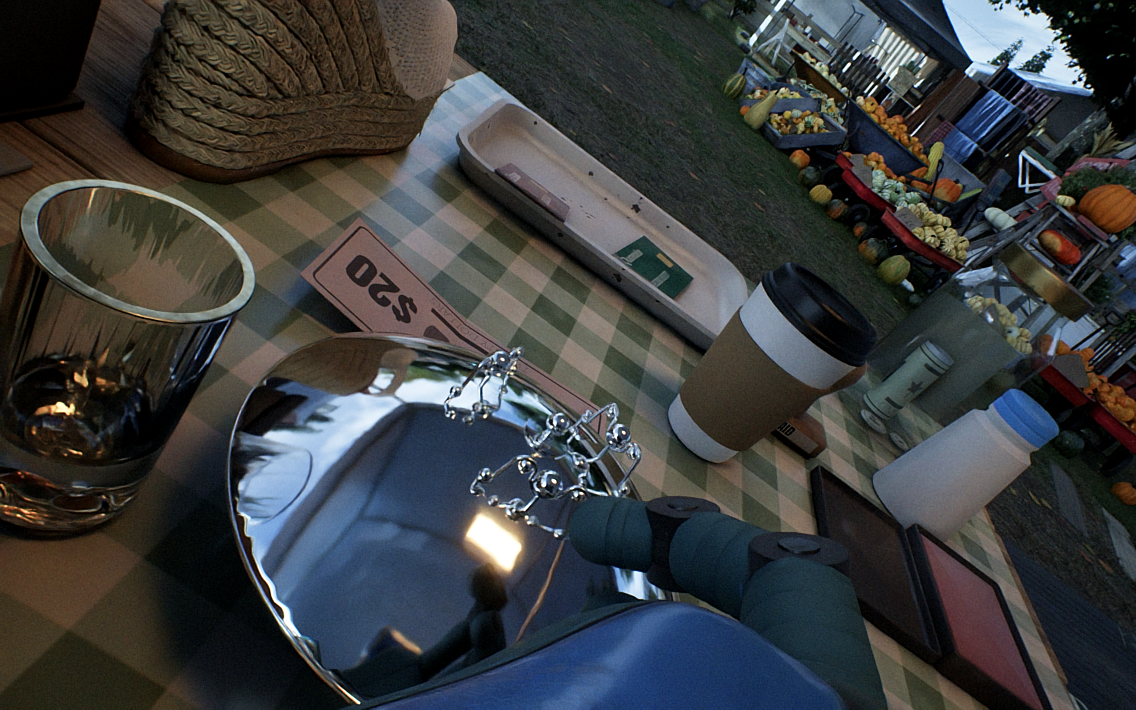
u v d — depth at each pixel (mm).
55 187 164
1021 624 521
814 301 364
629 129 4334
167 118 316
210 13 292
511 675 62
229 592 211
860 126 7290
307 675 207
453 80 634
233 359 272
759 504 424
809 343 367
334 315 323
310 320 311
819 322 364
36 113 301
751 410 393
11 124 292
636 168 3853
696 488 396
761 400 388
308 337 303
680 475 396
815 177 6468
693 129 5475
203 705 187
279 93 339
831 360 370
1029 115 10277
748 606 114
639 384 442
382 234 392
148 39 394
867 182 6348
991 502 3334
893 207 6358
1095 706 2436
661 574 148
